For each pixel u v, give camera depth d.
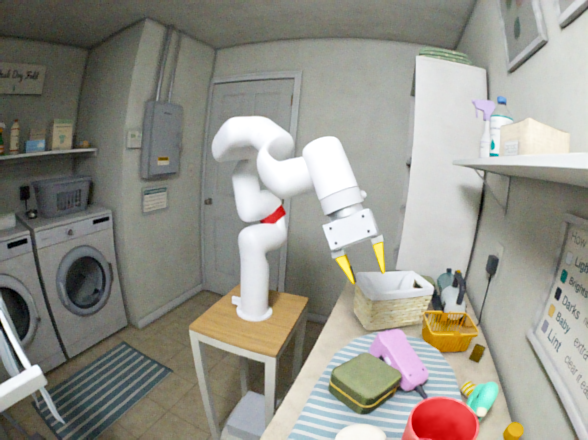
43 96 1.360
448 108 1.084
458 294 0.824
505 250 0.777
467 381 0.518
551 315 0.397
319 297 2.391
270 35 1.983
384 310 0.821
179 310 2.324
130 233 1.790
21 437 0.479
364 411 0.377
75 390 1.034
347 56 1.951
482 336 0.760
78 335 1.369
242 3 1.397
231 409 1.336
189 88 2.103
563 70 0.365
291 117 2.178
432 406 0.304
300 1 1.374
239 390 1.512
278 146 0.654
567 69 0.346
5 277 0.811
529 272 0.571
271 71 2.164
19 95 1.114
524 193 0.667
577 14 0.228
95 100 1.670
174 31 1.703
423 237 1.230
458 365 0.632
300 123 2.175
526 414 0.344
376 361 0.458
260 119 0.724
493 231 0.926
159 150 1.815
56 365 1.121
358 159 2.088
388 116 1.955
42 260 1.114
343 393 0.408
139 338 1.792
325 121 2.112
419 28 1.485
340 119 2.073
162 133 1.805
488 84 0.994
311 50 2.026
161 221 2.110
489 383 0.379
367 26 1.641
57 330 1.211
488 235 0.980
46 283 1.139
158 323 2.055
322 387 0.451
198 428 1.132
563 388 0.252
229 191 2.485
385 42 1.831
